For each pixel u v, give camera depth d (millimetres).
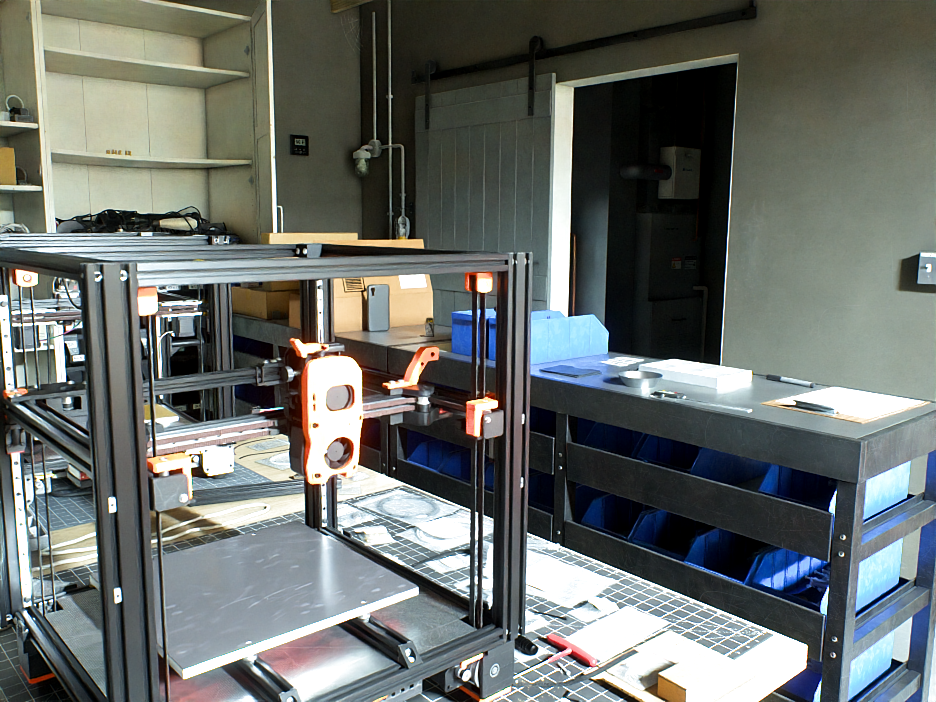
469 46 4446
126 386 680
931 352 2843
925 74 2774
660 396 1924
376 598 1010
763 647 1191
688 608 1304
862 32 2914
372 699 894
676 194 4907
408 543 1558
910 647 1958
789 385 2081
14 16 3680
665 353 5071
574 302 4945
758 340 3329
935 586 1913
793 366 3227
